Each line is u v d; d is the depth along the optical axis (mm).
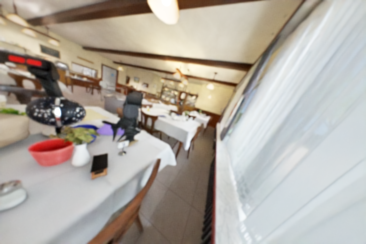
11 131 341
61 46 4396
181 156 1684
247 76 2228
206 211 781
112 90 8287
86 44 4365
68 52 4641
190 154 1837
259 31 1268
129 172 414
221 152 1192
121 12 1522
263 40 1386
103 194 310
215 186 634
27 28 3309
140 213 758
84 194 295
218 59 2263
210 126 5246
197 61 2523
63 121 459
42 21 2893
